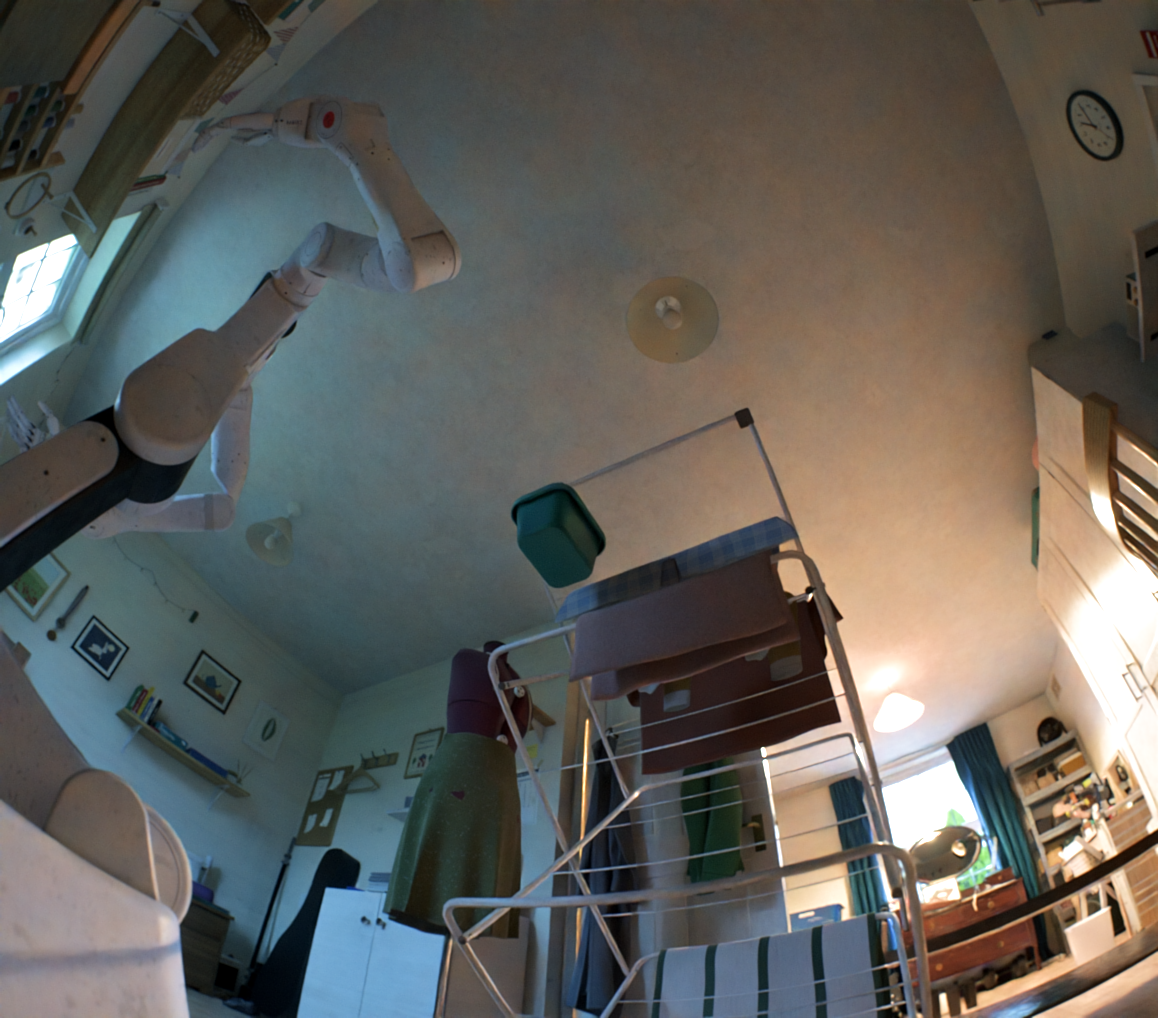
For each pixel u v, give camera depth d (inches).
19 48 5.87
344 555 108.10
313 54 50.73
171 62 28.25
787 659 40.38
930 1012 13.03
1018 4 31.56
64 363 68.19
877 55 49.30
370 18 48.57
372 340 79.60
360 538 104.95
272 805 104.41
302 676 132.56
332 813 104.89
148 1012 6.74
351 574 111.46
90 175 33.67
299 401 86.19
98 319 69.11
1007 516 96.01
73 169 31.31
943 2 41.11
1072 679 115.25
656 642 26.77
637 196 66.01
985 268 66.43
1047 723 129.99
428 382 84.11
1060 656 122.22
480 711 59.16
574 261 72.07
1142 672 48.97
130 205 49.12
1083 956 42.82
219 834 87.74
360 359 81.57
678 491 95.52
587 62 54.42
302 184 63.53
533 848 74.86
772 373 81.20
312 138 26.32
